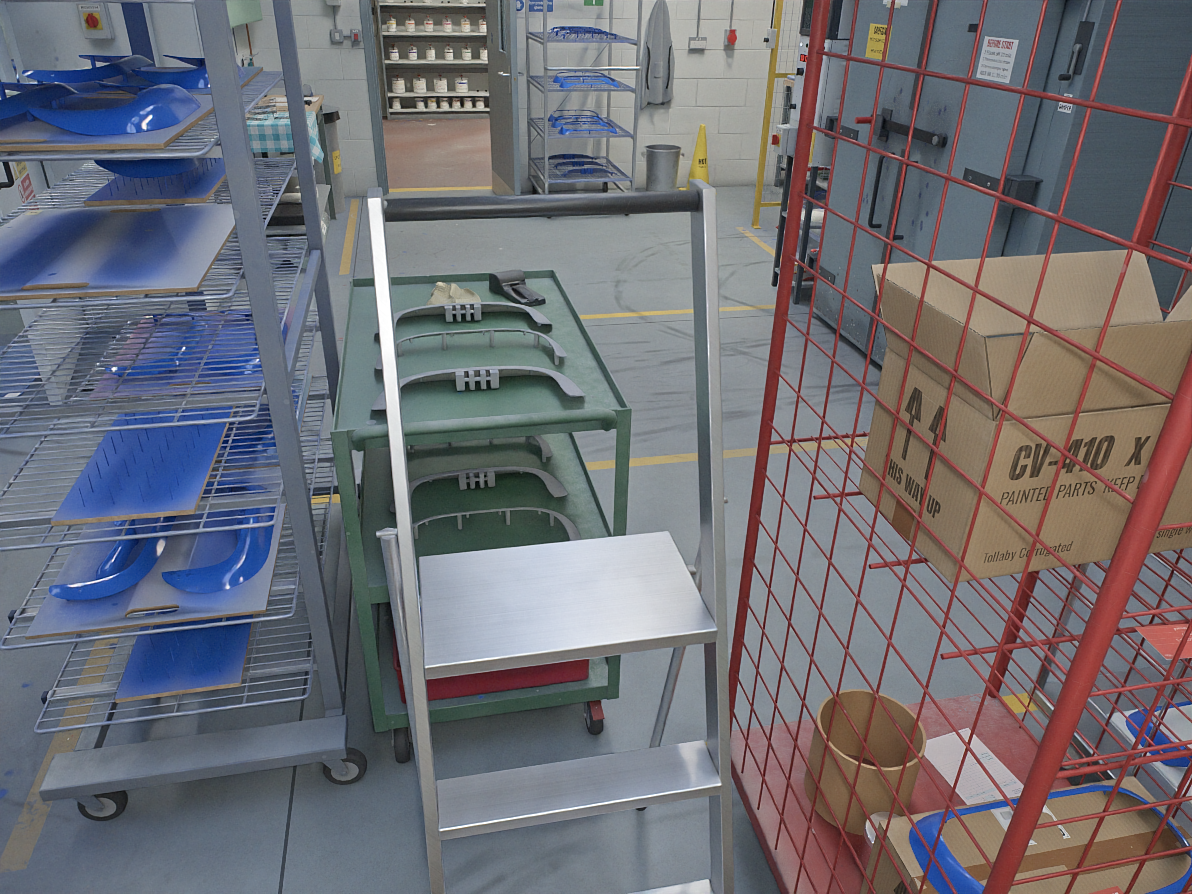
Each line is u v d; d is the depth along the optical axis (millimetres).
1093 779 2053
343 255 5700
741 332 4591
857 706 1824
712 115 7465
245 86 1992
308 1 6454
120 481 1702
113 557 1801
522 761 2071
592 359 1977
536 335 2018
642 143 7460
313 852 1849
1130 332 1023
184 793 1975
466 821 1162
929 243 3639
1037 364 1022
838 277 4449
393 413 1065
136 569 1767
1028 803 909
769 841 1701
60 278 1414
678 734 2153
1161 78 2913
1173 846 1410
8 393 3779
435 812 1159
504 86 6391
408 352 1995
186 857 1833
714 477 1162
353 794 1980
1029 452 1106
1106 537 1220
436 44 10857
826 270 4560
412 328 2129
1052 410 1080
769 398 1515
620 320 4719
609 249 5931
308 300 2064
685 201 1110
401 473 1079
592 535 2005
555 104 7162
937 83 3493
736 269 5576
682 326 4655
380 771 2038
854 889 1614
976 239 3333
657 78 7149
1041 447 1107
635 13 6949
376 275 1036
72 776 1814
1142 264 1405
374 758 2072
